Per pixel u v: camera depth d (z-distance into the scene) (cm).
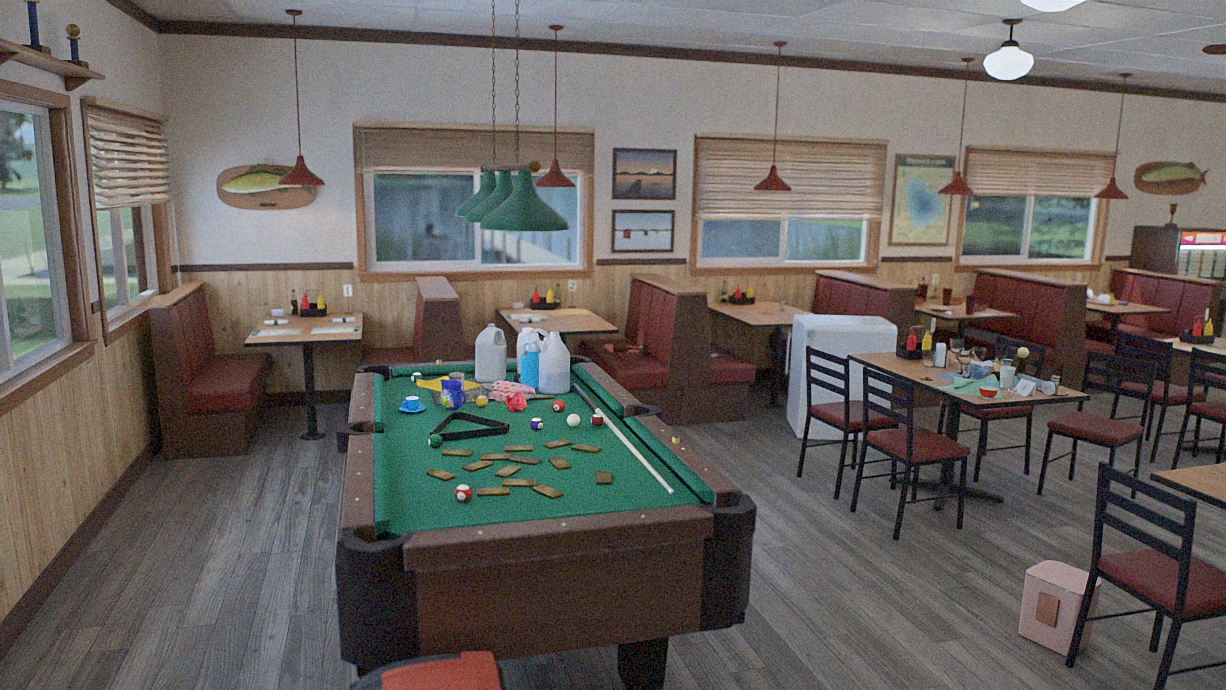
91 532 398.0
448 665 220.4
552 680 296.7
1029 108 773.6
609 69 654.9
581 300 688.3
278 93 591.1
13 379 332.9
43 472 347.9
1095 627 334.9
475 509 259.2
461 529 233.6
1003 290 755.0
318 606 343.7
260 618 332.8
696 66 674.2
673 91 673.2
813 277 745.1
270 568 375.7
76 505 384.8
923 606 352.4
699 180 691.0
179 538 403.4
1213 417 500.9
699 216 695.0
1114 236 835.1
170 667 296.8
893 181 747.3
